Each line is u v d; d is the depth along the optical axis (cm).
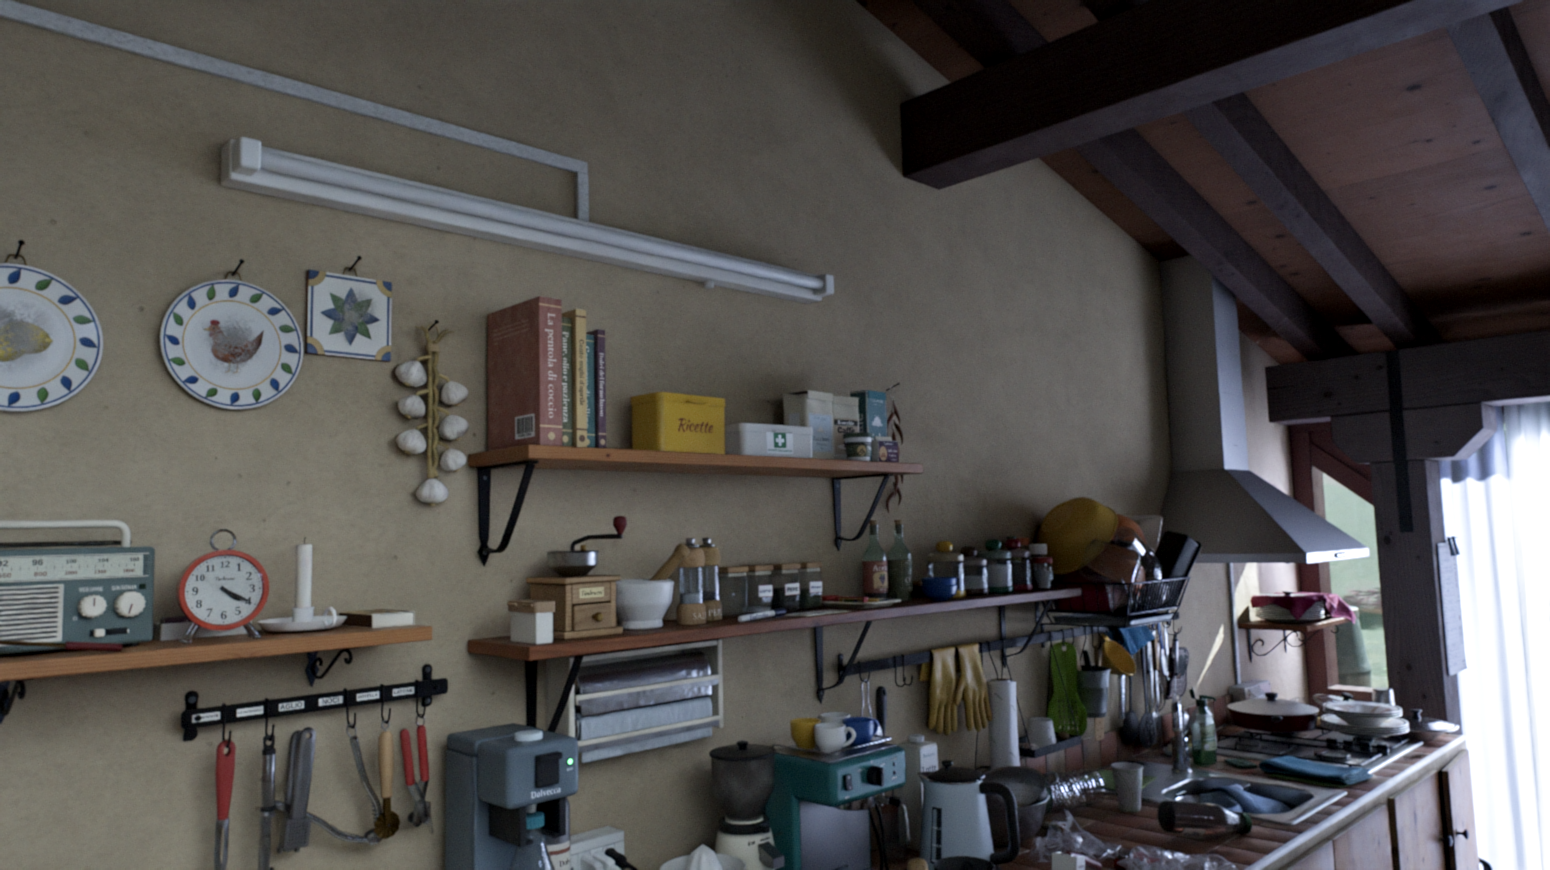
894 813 241.1
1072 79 231.7
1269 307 361.9
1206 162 305.3
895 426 251.2
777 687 219.9
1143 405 351.1
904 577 235.7
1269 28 201.0
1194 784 292.5
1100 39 227.1
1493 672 374.2
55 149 136.4
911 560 237.8
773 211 231.3
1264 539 321.1
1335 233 315.7
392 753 154.9
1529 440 370.2
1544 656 368.5
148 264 142.8
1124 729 316.7
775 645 220.5
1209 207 326.9
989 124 247.4
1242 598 396.0
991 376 287.5
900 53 270.0
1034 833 234.4
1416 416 369.0
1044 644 293.8
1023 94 240.8
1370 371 381.2
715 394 214.4
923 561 258.9
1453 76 254.8
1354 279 333.6
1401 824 282.3
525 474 164.7
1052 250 316.8
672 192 210.9
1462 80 255.7
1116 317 342.7
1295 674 427.3
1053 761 290.7
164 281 144.0
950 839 207.4
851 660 221.9
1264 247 349.1
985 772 252.7
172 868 138.9
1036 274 308.8
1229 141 270.6
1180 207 311.4
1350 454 383.9
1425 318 381.8
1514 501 373.5
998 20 246.8
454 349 173.9
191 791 141.1
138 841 136.4
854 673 232.0
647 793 194.0
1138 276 356.4
